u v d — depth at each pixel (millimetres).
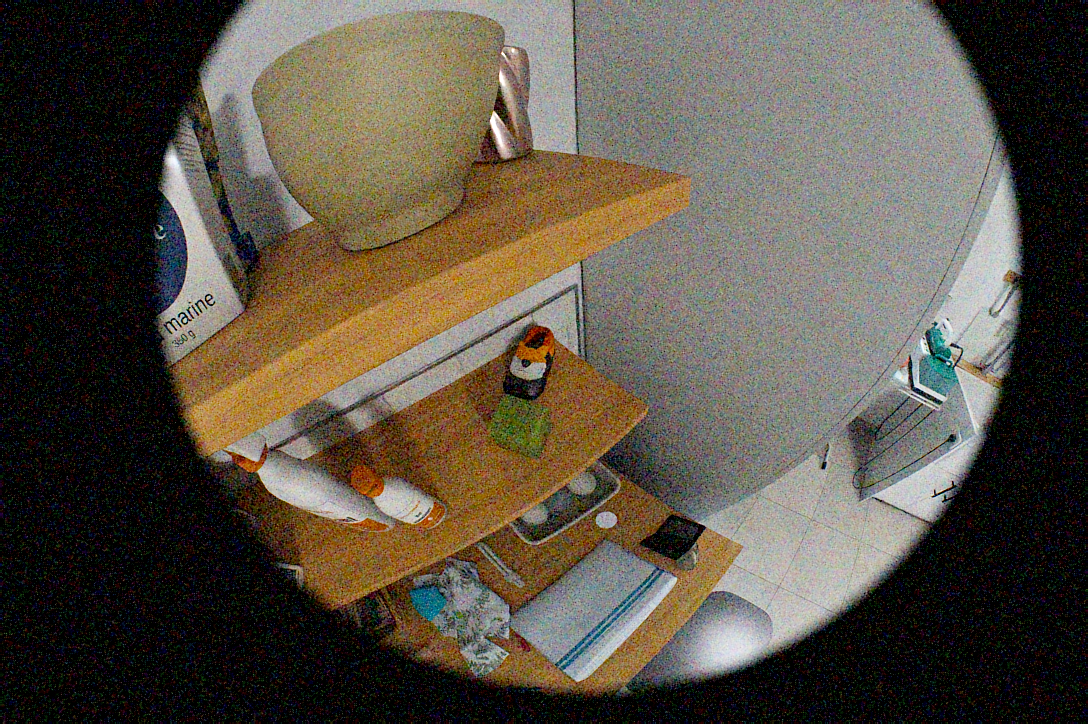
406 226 124
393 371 327
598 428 352
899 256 150
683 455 543
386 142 84
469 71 97
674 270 390
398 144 89
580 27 317
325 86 53
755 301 311
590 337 618
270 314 70
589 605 260
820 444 266
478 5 221
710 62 231
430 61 77
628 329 513
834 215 202
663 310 433
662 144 326
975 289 400
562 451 320
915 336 142
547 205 158
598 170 227
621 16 268
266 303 76
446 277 102
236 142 91
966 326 450
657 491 736
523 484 273
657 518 467
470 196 182
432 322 103
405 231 125
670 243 379
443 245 121
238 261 74
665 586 286
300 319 71
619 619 221
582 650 155
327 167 73
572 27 326
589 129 398
